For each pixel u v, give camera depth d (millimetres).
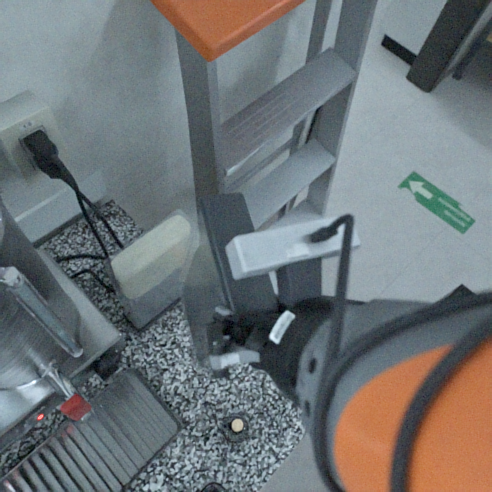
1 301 423
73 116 714
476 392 144
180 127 944
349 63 981
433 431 146
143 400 737
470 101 2376
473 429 136
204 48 607
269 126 889
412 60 2438
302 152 1177
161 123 888
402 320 189
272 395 758
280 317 309
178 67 813
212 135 752
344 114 1078
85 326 648
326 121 1135
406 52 2435
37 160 650
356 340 200
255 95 1084
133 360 765
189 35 614
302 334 276
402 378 172
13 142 614
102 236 865
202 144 797
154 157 950
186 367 767
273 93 919
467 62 2350
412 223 2016
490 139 2270
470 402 142
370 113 2292
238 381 764
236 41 629
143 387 746
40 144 616
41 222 821
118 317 796
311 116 1441
